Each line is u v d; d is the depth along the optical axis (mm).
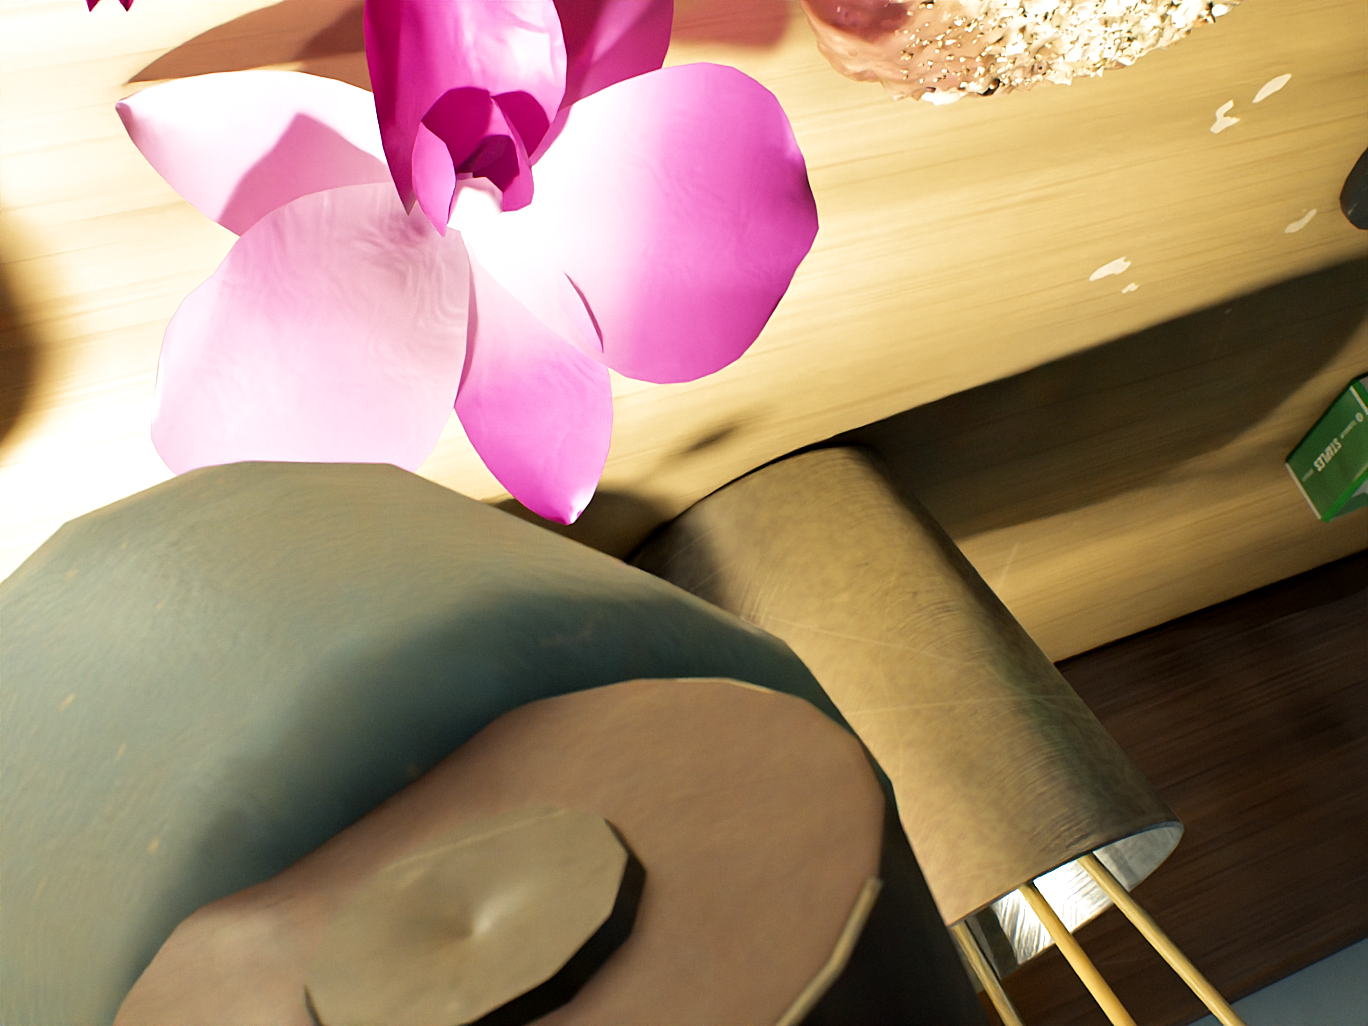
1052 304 396
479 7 238
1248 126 377
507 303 253
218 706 63
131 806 63
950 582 388
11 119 234
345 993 55
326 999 55
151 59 237
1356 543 618
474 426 253
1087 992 530
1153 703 575
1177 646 587
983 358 400
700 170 254
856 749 56
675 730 59
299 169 241
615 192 252
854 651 378
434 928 56
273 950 58
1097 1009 529
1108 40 299
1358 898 571
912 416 406
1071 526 495
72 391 278
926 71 290
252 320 238
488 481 348
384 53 234
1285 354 473
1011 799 368
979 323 388
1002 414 425
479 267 252
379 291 245
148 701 65
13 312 260
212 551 69
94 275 262
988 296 381
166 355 235
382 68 234
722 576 386
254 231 234
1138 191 376
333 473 75
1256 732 583
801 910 52
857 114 314
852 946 51
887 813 54
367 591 65
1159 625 590
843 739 56
